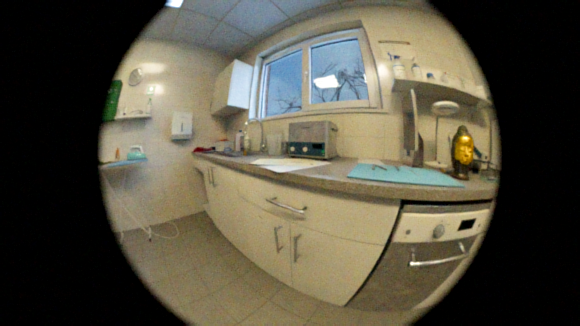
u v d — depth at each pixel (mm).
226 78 1187
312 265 399
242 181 575
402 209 235
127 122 369
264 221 518
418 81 393
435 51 305
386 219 258
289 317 297
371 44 624
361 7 527
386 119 689
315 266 392
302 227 406
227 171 660
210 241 877
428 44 321
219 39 1002
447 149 437
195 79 1122
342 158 780
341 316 274
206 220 1205
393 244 235
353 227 310
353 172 367
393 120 663
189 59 923
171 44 547
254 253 639
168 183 968
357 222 304
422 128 548
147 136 683
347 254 320
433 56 341
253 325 190
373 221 278
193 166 1308
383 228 262
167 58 614
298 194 402
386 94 661
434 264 101
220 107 1257
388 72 617
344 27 768
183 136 1083
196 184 1343
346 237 322
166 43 464
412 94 384
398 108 630
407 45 452
